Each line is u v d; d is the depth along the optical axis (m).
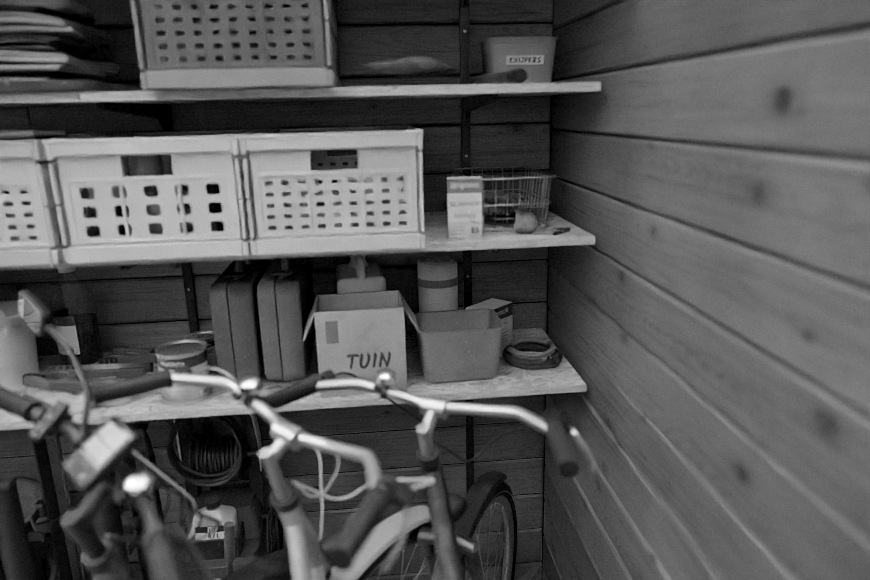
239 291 1.517
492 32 1.757
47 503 1.645
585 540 1.711
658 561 1.264
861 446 0.700
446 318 1.703
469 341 1.563
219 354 1.549
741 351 0.924
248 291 1.521
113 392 1.118
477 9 1.738
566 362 1.707
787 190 0.803
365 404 1.523
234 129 1.757
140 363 1.655
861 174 0.680
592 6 1.456
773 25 0.814
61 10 1.376
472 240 1.439
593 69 1.471
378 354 1.520
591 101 1.495
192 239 1.321
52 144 1.236
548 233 1.498
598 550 1.607
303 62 1.255
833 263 0.729
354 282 1.663
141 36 1.213
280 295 1.525
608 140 1.400
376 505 0.882
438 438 2.055
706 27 0.975
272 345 1.555
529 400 2.054
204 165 1.288
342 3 1.700
